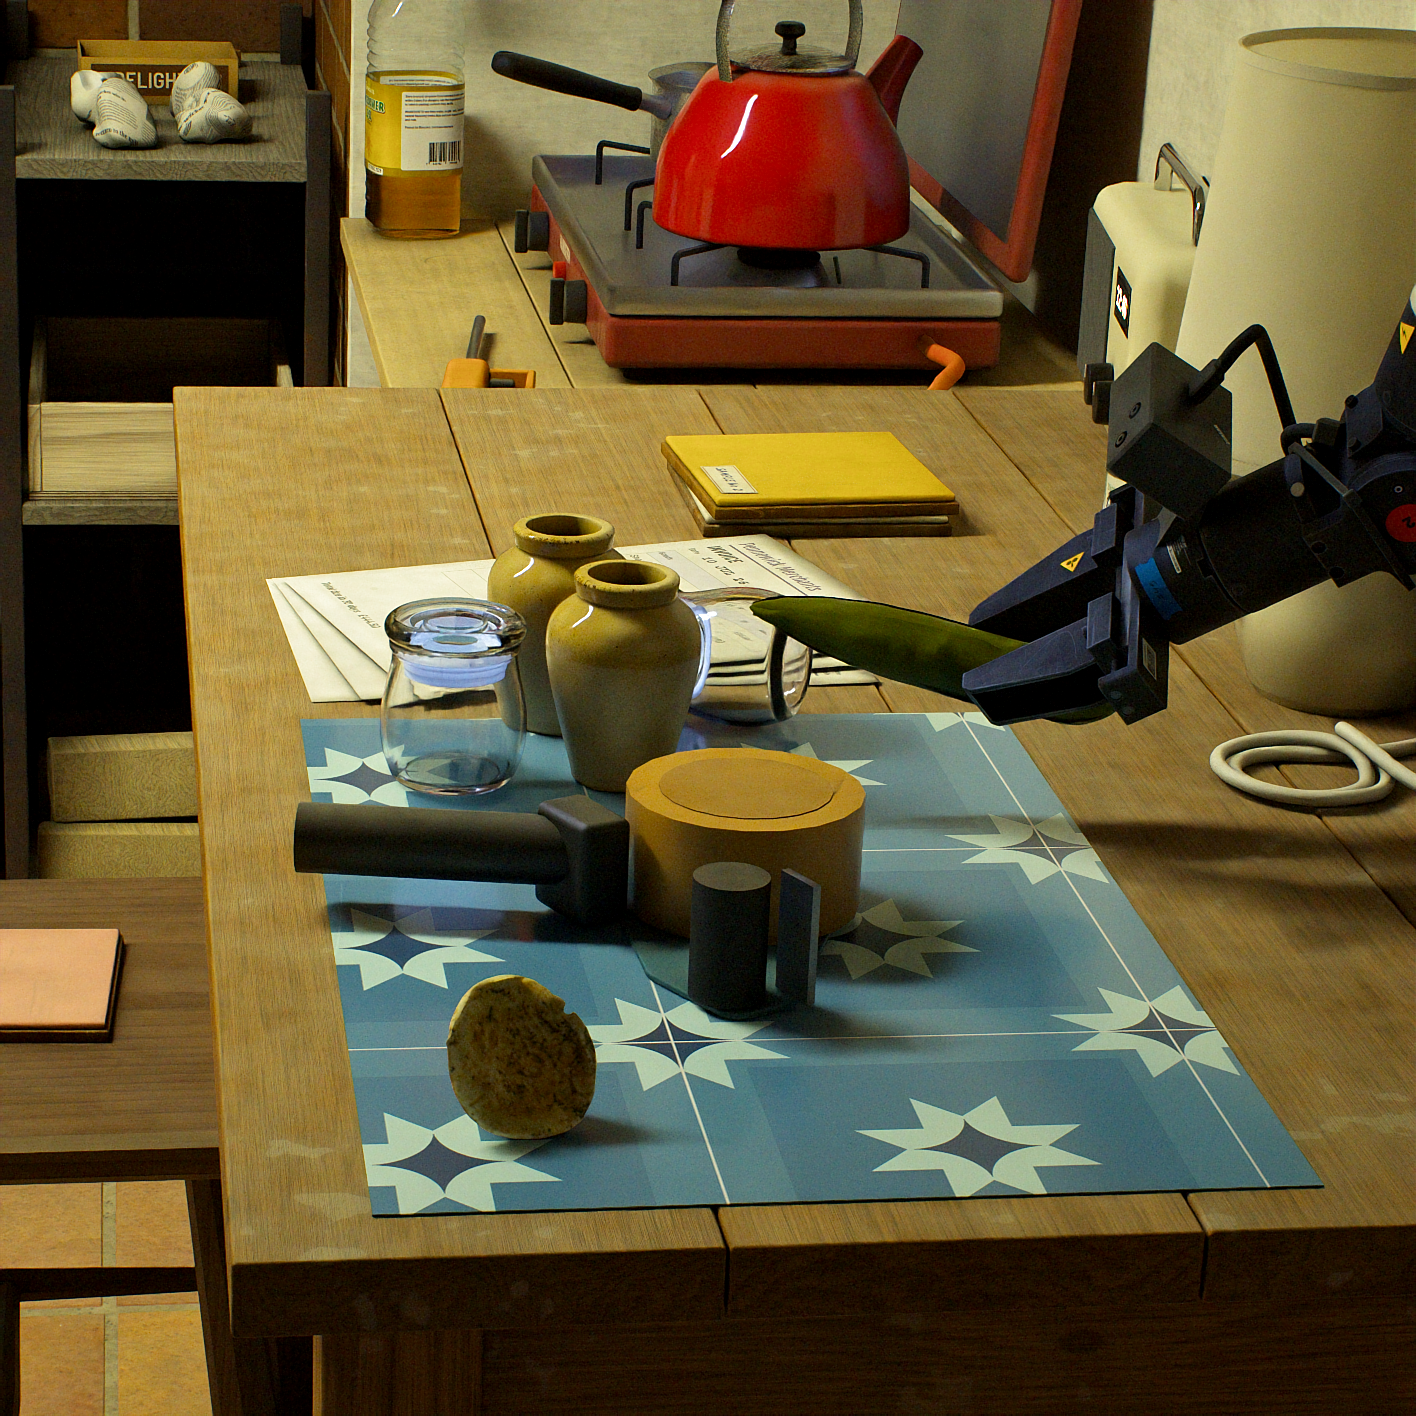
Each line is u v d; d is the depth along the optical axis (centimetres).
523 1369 137.4
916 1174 136.1
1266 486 161.3
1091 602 165.0
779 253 280.4
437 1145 136.7
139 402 366.8
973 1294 132.4
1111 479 211.8
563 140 326.3
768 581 204.7
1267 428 179.9
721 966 148.1
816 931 148.5
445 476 224.7
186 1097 210.2
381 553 208.7
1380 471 156.8
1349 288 176.7
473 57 322.6
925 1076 144.4
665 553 209.1
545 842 156.0
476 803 171.0
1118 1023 150.1
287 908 158.2
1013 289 311.6
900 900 161.8
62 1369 269.5
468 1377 135.4
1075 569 169.1
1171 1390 142.1
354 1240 129.5
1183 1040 148.8
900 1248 131.3
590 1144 137.3
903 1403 140.4
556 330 286.5
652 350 269.8
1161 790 177.0
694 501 219.2
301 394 242.1
